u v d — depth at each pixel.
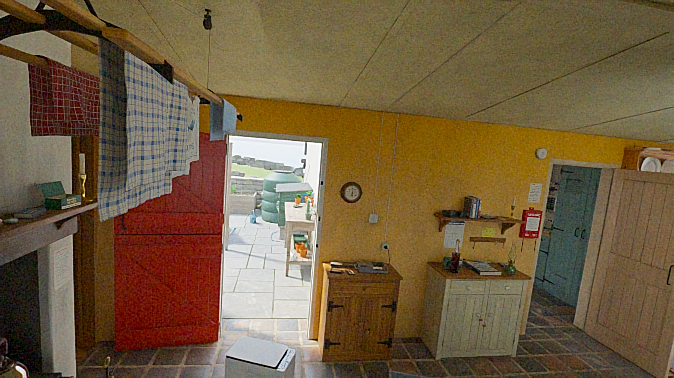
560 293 4.812
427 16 1.504
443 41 1.726
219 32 1.765
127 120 0.638
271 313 3.766
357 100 2.835
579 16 1.424
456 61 1.956
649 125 3.041
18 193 1.385
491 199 3.455
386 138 3.186
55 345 1.686
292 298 4.178
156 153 0.792
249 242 6.328
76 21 0.517
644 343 3.248
